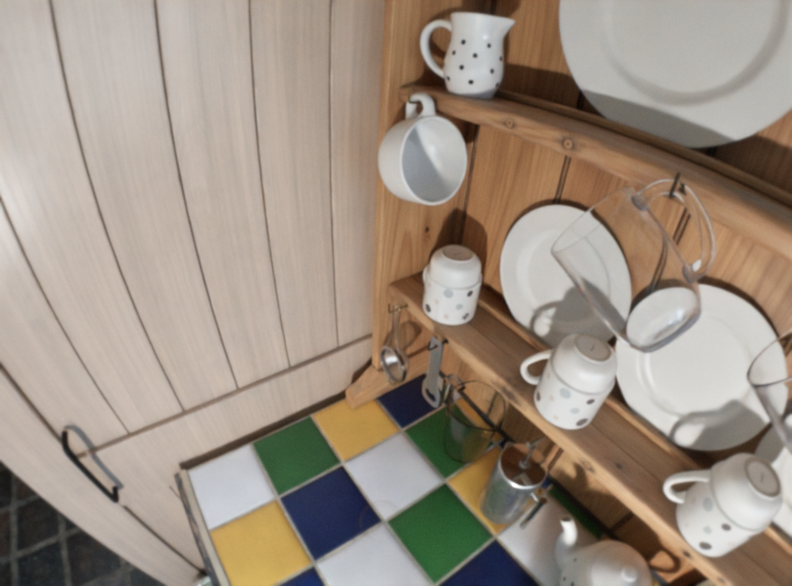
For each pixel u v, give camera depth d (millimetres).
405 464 683
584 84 367
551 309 540
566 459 620
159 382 540
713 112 274
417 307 608
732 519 267
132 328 470
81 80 290
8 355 360
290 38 405
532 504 627
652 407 428
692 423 388
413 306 614
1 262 314
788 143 245
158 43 321
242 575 489
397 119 491
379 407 786
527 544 565
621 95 341
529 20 416
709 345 363
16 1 210
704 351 369
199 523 543
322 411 765
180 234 454
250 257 539
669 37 289
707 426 371
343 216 605
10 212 300
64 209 342
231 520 560
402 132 401
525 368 485
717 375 360
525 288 565
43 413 425
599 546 472
